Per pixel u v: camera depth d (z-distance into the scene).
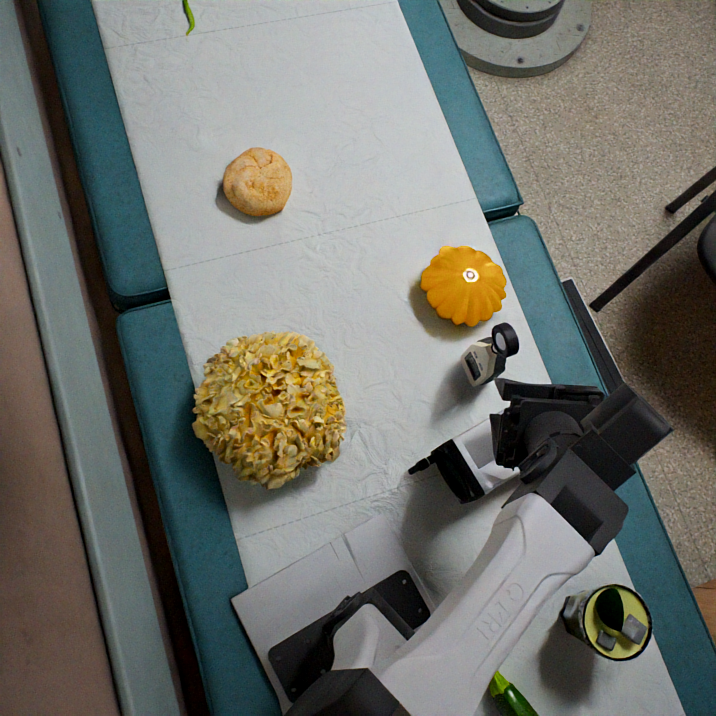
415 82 1.090
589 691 0.855
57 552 0.514
